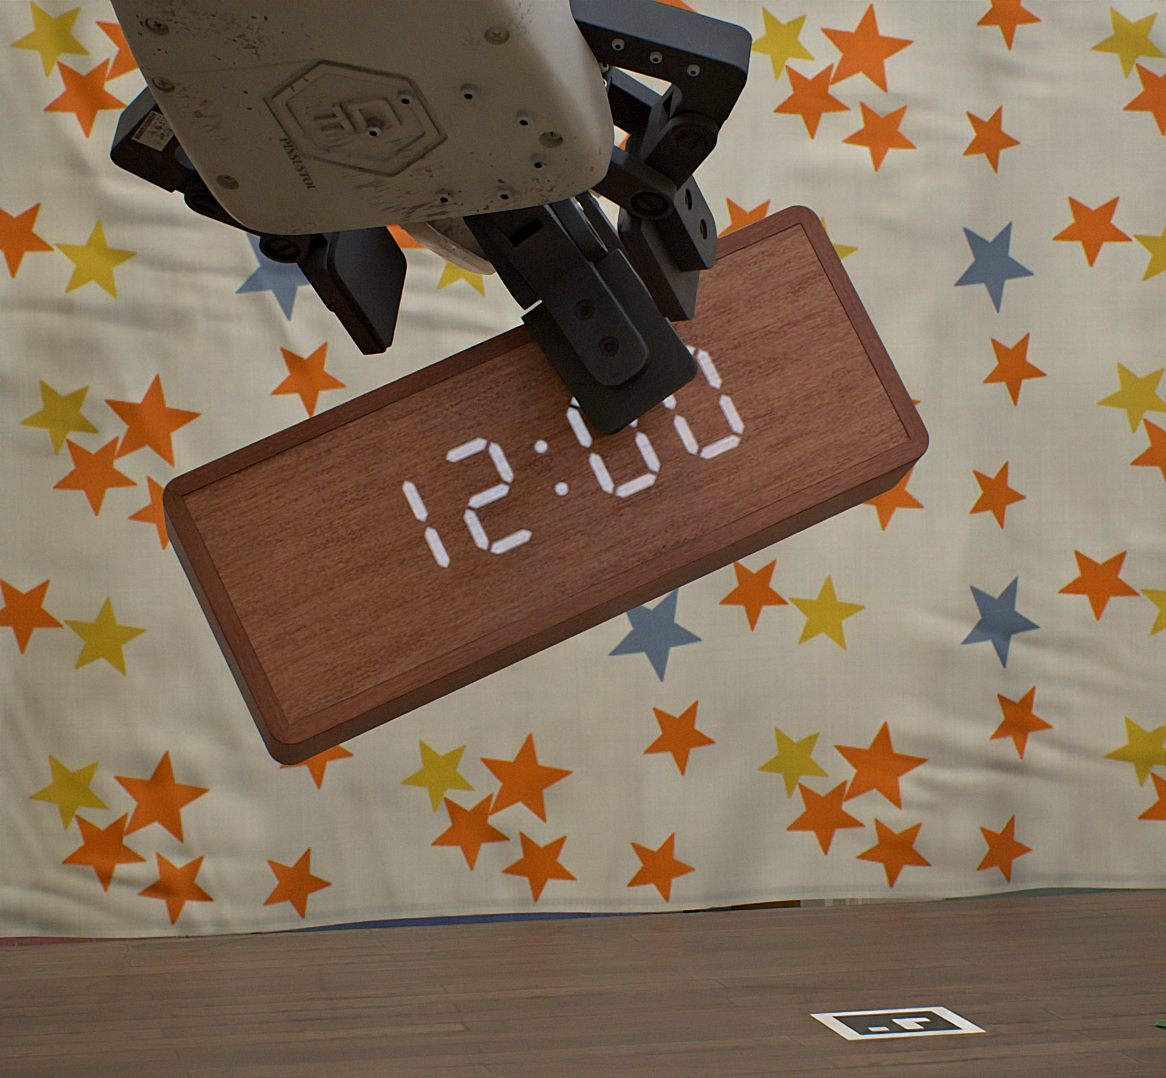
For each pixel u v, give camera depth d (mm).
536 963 1402
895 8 1569
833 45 1571
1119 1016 1248
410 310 1532
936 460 1573
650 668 1546
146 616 1498
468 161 718
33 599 1503
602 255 899
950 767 1576
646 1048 1202
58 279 1496
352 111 707
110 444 1496
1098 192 1592
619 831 1547
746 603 1566
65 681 1502
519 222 815
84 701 1500
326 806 1524
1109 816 1597
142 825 1499
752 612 1568
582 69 705
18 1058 1206
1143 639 1592
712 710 1557
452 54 688
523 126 703
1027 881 1599
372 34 684
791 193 1569
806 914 1530
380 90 701
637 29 708
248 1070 1174
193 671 1501
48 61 1493
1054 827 1604
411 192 730
